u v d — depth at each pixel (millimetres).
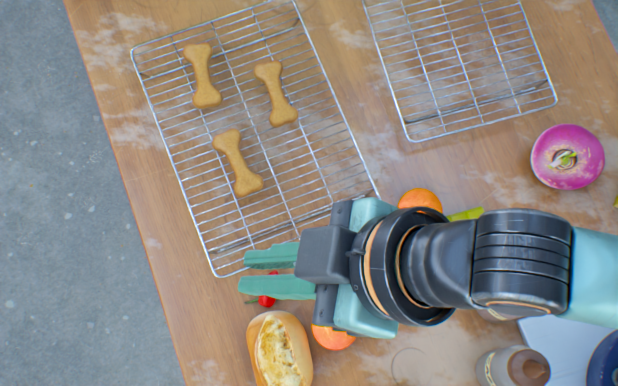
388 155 1089
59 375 1872
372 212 462
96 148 2022
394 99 1081
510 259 370
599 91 1120
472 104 1108
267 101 1075
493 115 1108
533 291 363
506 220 377
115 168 2009
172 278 1036
